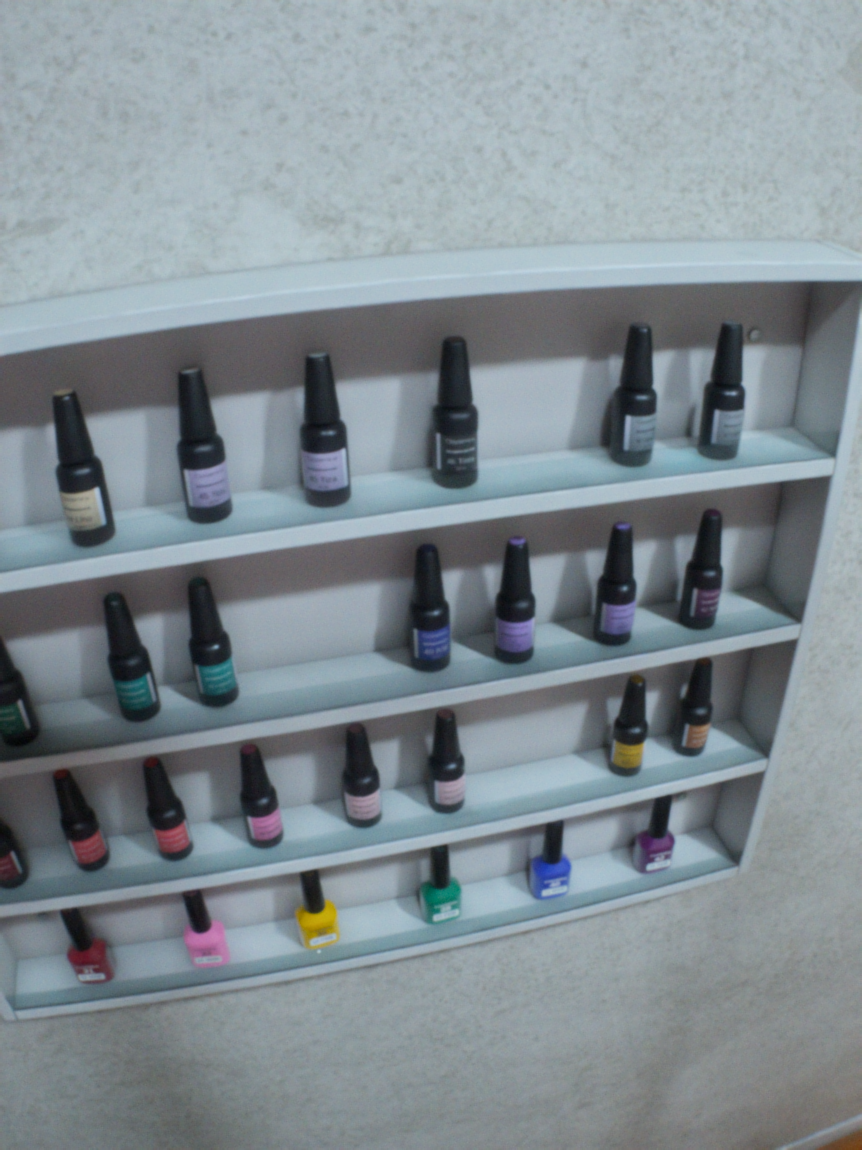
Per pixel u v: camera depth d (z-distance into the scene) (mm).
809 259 476
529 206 480
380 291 429
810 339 551
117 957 686
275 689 571
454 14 415
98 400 472
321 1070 872
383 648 604
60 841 624
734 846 758
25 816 605
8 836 573
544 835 709
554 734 684
